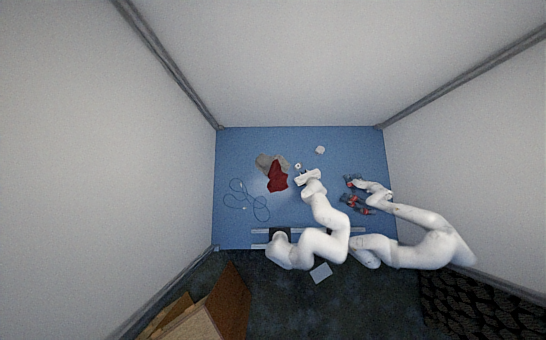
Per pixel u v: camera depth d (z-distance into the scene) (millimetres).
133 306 386
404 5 373
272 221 957
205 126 867
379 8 380
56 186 245
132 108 391
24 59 208
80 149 278
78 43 272
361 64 552
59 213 248
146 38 420
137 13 369
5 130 193
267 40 460
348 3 370
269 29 428
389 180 1005
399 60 535
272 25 418
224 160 1017
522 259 475
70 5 258
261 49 489
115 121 346
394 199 971
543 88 429
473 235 593
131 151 388
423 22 412
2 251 190
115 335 326
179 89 607
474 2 364
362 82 644
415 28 428
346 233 432
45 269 230
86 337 281
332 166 1017
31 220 216
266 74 594
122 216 362
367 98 755
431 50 496
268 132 1051
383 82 645
